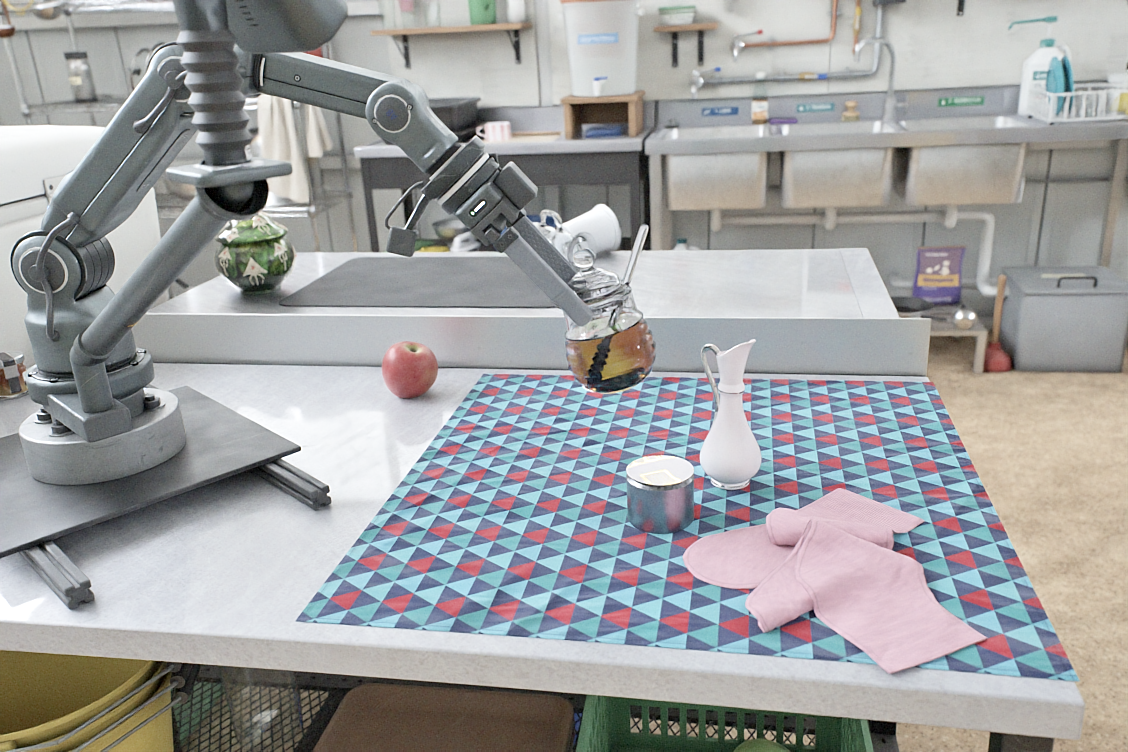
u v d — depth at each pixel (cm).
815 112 389.6
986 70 373.0
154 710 106.3
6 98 461.6
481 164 82.6
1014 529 254.9
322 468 100.7
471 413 112.8
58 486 93.7
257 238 165.2
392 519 89.2
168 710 110.7
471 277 174.1
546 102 409.4
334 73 84.2
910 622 70.1
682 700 67.8
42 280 89.4
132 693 100.0
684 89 395.8
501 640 70.9
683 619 72.1
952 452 96.7
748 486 91.8
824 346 119.1
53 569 80.1
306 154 390.2
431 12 404.1
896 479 91.8
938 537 81.5
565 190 426.3
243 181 59.6
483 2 383.2
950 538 81.3
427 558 82.3
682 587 76.1
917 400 109.8
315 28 60.6
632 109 368.4
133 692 100.0
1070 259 397.5
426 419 112.0
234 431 104.4
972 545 80.1
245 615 75.8
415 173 381.6
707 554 80.2
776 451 98.9
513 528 86.4
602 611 73.6
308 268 188.3
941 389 349.2
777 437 102.1
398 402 117.6
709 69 383.0
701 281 164.3
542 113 410.0
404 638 71.8
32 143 147.0
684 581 76.9
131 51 441.7
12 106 462.5
